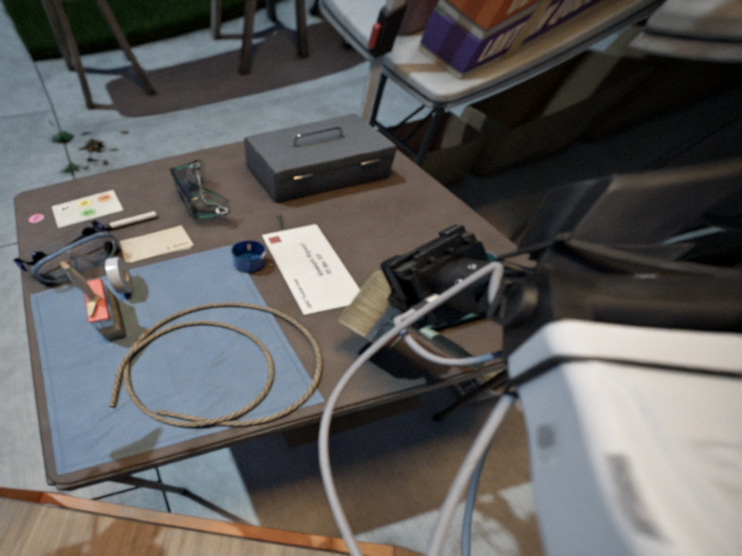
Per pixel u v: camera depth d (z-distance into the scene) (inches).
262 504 44.86
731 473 5.90
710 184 9.08
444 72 39.44
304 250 29.12
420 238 28.89
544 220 10.63
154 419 22.75
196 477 47.19
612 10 38.47
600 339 7.35
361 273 27.51
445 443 46.80
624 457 6.05
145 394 23.70
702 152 69.02
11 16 118.96
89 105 101.18
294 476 46.27
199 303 27.24
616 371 6.89
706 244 59.56
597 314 8.02
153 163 37.44
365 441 47.80
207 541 20.50
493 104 72.35
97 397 23.87
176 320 26.59
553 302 8.00
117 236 31.93
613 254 9.31
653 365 6.85
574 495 6.40
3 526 21.79
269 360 23.85
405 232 29.36
